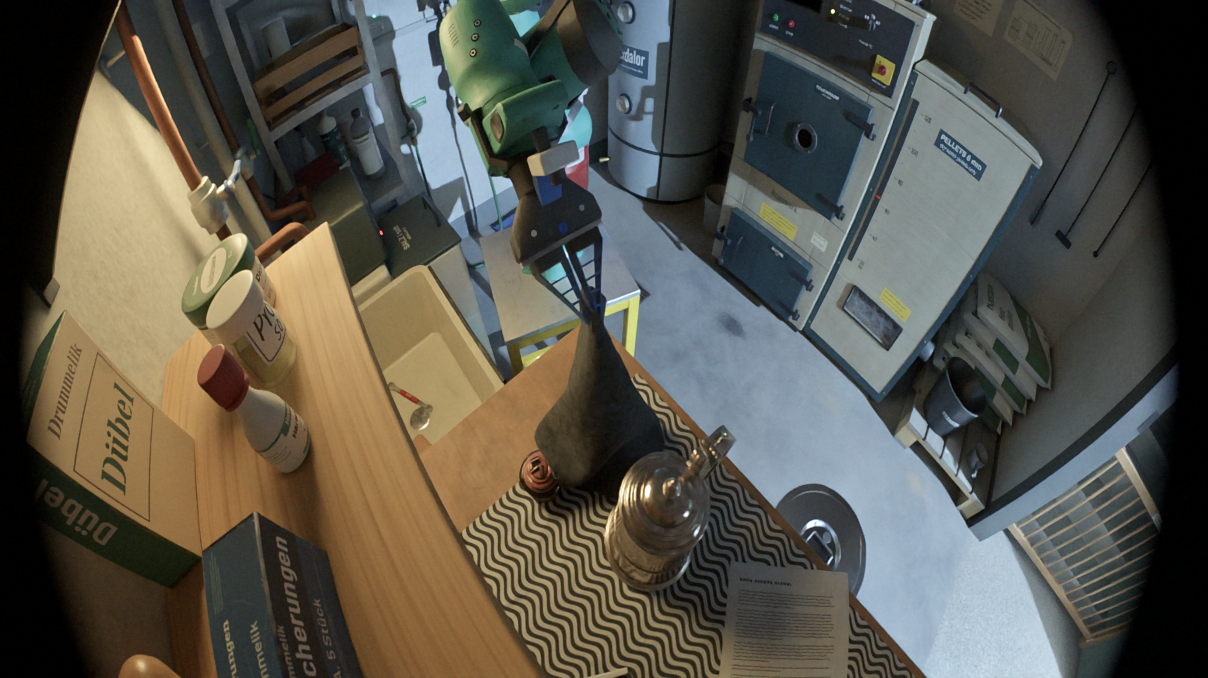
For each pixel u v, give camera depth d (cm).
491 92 31.8
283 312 23.7
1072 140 69.3
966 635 97.5
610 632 45.1
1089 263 79.2
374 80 88.9
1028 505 90.5
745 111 137.6
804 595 46.0
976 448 125.1
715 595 47.2
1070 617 81.3
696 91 180.2
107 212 15.2
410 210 114.4
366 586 14.6
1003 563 109.3
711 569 49.2
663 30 158.3
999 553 112.4
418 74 147.5
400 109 151.3
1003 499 105.3
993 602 101.3
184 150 27.4
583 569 49.7
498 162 33.7
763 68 122.7
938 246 103.9
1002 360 116.4
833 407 161.1
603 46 36.0
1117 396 52.5
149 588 10.9
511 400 63.8
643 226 226.1
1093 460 60.2
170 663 9.8
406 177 115.1
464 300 119.8
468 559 16.1
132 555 9.3
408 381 97.3
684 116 190.2
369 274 92.6
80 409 7.3
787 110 124.5
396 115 151.5
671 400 63.7
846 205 127.5
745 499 54.4
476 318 128.1
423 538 16.1
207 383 11.4
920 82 83.7
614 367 41.7
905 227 112.8
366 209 82.2
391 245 105.4
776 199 154.2
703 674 41.7
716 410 162.1
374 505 16.7
